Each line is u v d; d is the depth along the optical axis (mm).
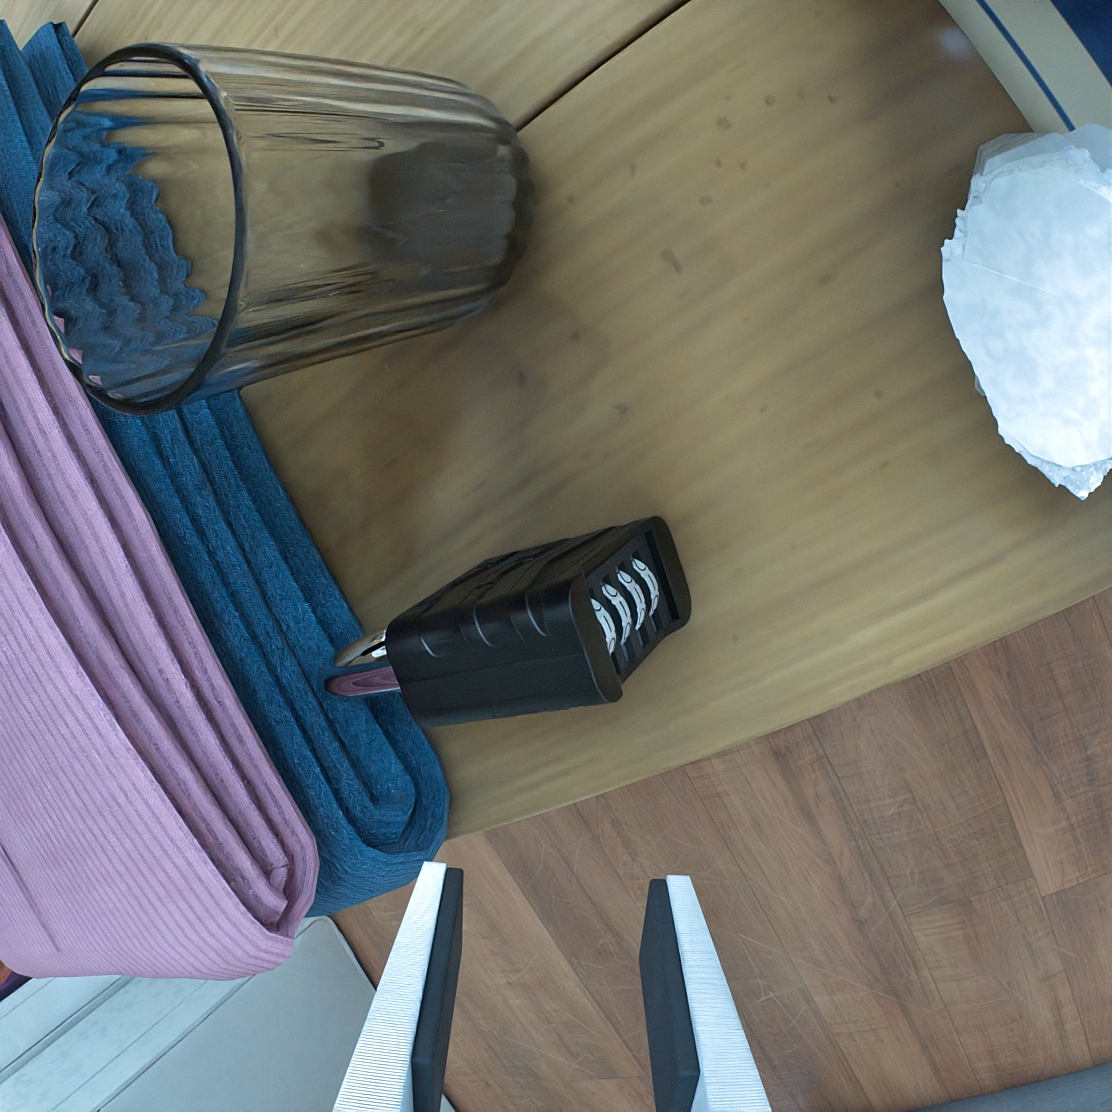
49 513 205
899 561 194
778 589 210
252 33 227
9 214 225
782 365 193
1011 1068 1083
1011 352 145
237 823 215
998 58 146
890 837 1073
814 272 182
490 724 266
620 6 180
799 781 1112
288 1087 1461
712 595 219
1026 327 140
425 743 271
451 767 280
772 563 209
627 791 1246
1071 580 175
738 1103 66
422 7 201
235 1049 1406
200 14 233
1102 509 167
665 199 192
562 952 1420
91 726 190
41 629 187
